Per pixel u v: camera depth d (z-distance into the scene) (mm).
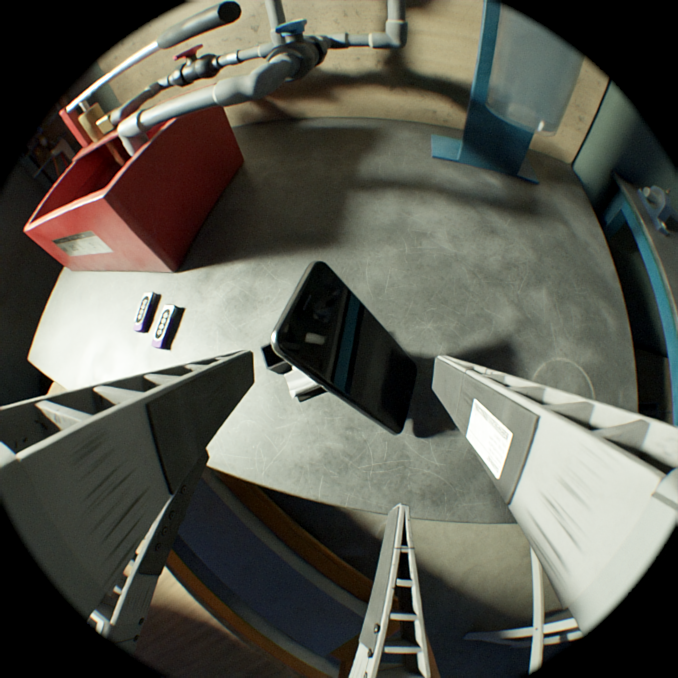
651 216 249
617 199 327
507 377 70
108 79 157
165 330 273
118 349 282
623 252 466
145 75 279
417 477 213
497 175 331
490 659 539
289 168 361
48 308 338
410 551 87
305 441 231
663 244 230
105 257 288
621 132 214
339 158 360
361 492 213
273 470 224
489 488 202
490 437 58
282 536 748
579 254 274
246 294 287
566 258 273
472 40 206
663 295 234
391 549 88
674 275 209
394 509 105
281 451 230
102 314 306
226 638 225
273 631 708
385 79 323
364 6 189
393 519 101
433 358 247
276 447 231
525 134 253
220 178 337
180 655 198
